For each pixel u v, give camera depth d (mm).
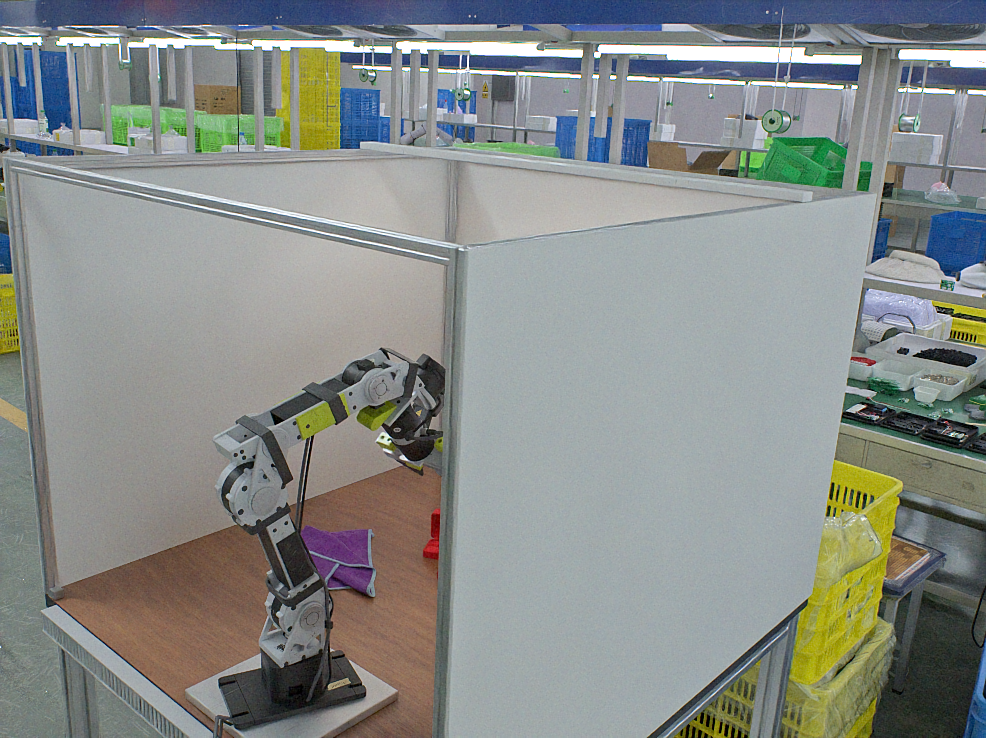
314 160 2026
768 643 1860
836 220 1591
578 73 12749
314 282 2125
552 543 1148
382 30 4450
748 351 1445
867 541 2254
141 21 5085
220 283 1942
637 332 1187
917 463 2804
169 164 1777
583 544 1204
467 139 14174
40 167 1488
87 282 1729
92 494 1831
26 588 3206
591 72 4056
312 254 2103
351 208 2158
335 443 2283
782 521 1714
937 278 3381
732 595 1614
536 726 1217
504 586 1091
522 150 7142
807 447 1726
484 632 1082
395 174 2235
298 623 1452
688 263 1245
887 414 3041
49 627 1736
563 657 1230
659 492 1328
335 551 1974
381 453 2411
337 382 1445
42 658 2834
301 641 1465
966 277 3298
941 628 3240
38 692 2680
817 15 2692
